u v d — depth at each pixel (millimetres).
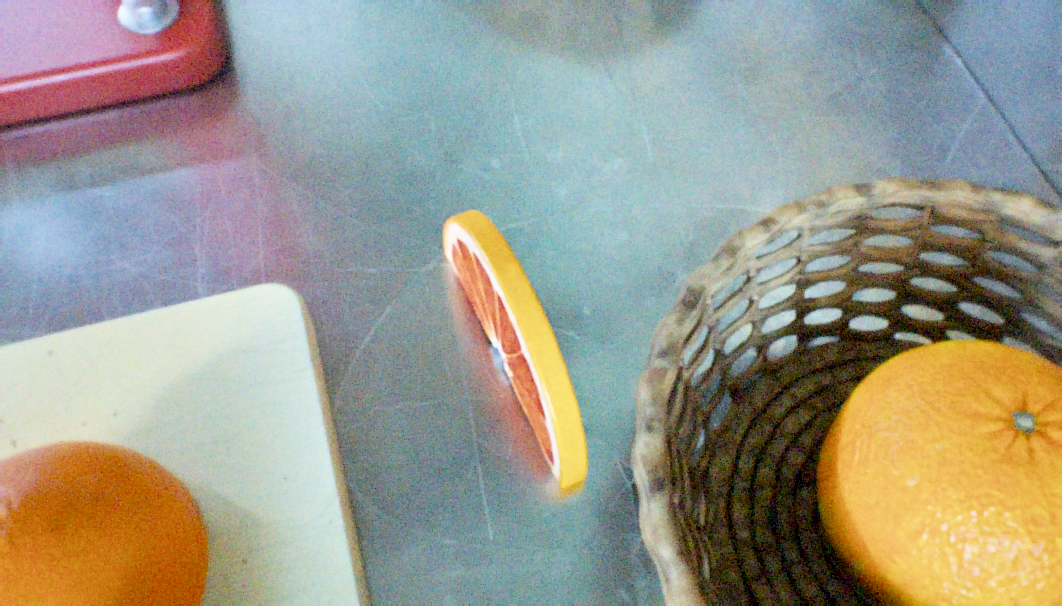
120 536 229
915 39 391
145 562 231
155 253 327
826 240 337
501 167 350
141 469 248
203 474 268
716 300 323
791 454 288
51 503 227
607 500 286
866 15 397
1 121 350
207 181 344
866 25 394
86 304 316
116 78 349
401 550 276
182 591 239
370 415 298
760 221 268
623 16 393
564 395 261
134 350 288
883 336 307
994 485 212
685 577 216
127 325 292
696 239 336
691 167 353
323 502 265
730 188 348
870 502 229
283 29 384
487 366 308
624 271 328
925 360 238
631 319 318
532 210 341
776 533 277
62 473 234
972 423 220
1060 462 214
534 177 348
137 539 231
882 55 385
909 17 397
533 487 287
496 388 304
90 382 282
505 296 262
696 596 214
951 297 298
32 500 226
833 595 267
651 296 323
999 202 275
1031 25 343
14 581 216
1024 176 355
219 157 350
